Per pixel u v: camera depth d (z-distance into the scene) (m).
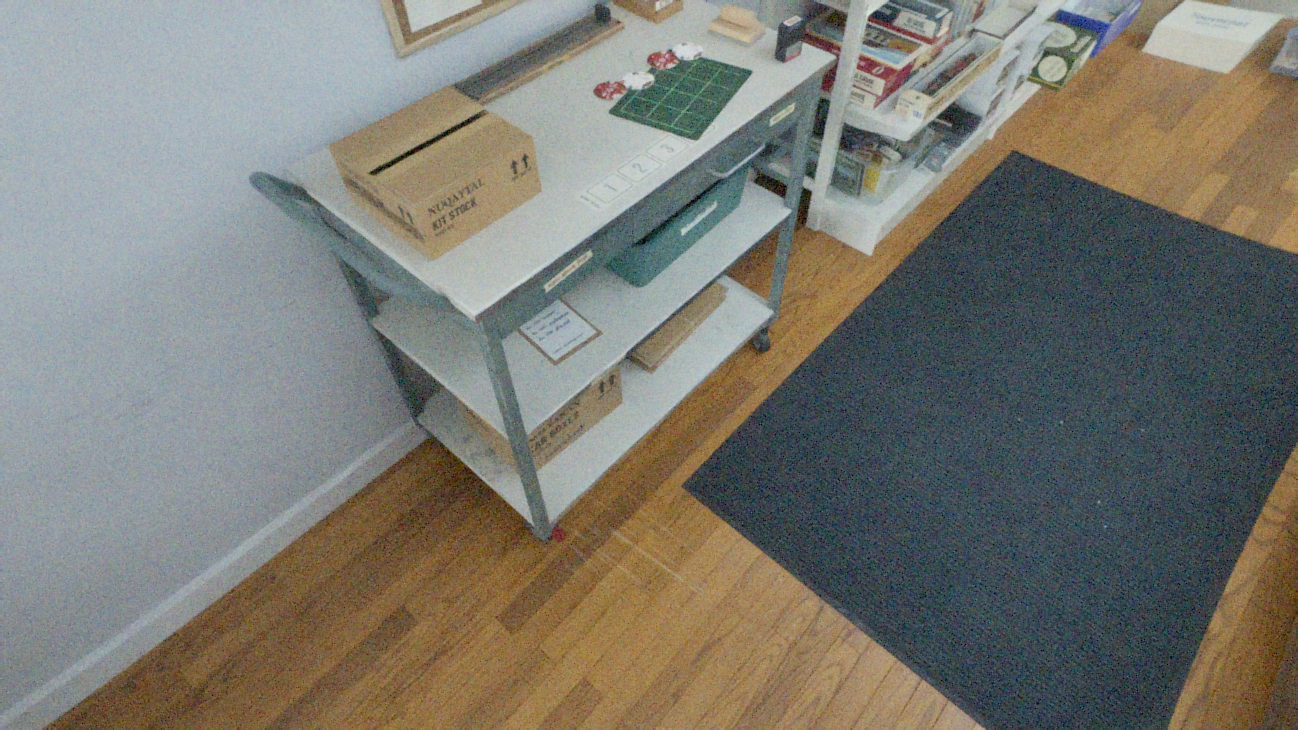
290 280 1.358
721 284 1.967
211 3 1.044
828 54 1.421
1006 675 1.523
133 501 1.364
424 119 1.114
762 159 1.717
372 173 1.127
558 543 1.706
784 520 1.735
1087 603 1.617
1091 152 2.629
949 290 2.206
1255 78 2.873
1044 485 1.793
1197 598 1.629
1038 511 1.752
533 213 1.134
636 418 1.738
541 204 1.148
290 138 1.220
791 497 1.773
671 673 1.528
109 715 1.506
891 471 1.817
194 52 1.058
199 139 1.119
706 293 1.938
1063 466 1.826
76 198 1.050
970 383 1.988
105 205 1.077
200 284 1.236
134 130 1.055
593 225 1.117
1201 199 2.460
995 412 1.929
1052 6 2.378
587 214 1.133
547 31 1.510
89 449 1.253
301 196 1.185
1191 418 1.916
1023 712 1.480
